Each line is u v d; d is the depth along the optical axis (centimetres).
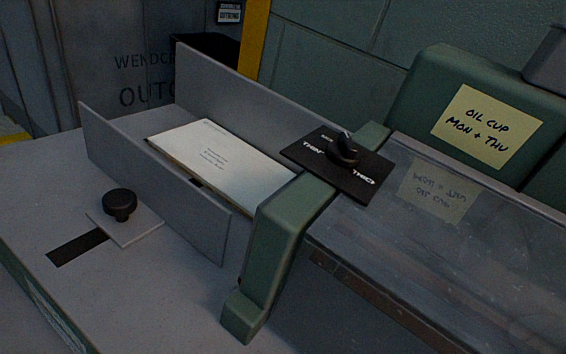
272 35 65.4
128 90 117.0
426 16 48.8
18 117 132.4
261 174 39.8
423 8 48.6
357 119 62.4
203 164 38.3
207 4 125.8
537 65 26.9
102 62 103.7
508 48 44.8
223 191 35.4
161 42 118.1
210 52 132.7
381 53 54.7
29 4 83.7
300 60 64.1
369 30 54.3
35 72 99.2
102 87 108.2
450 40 48.3
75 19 91.3
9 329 31.1
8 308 32.5
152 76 122.9
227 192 35.4
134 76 116.1
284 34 63.8
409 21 50.3
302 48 62.8
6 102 133.9
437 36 49.0
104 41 100.8
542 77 26.9
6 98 130.5
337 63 60.0
